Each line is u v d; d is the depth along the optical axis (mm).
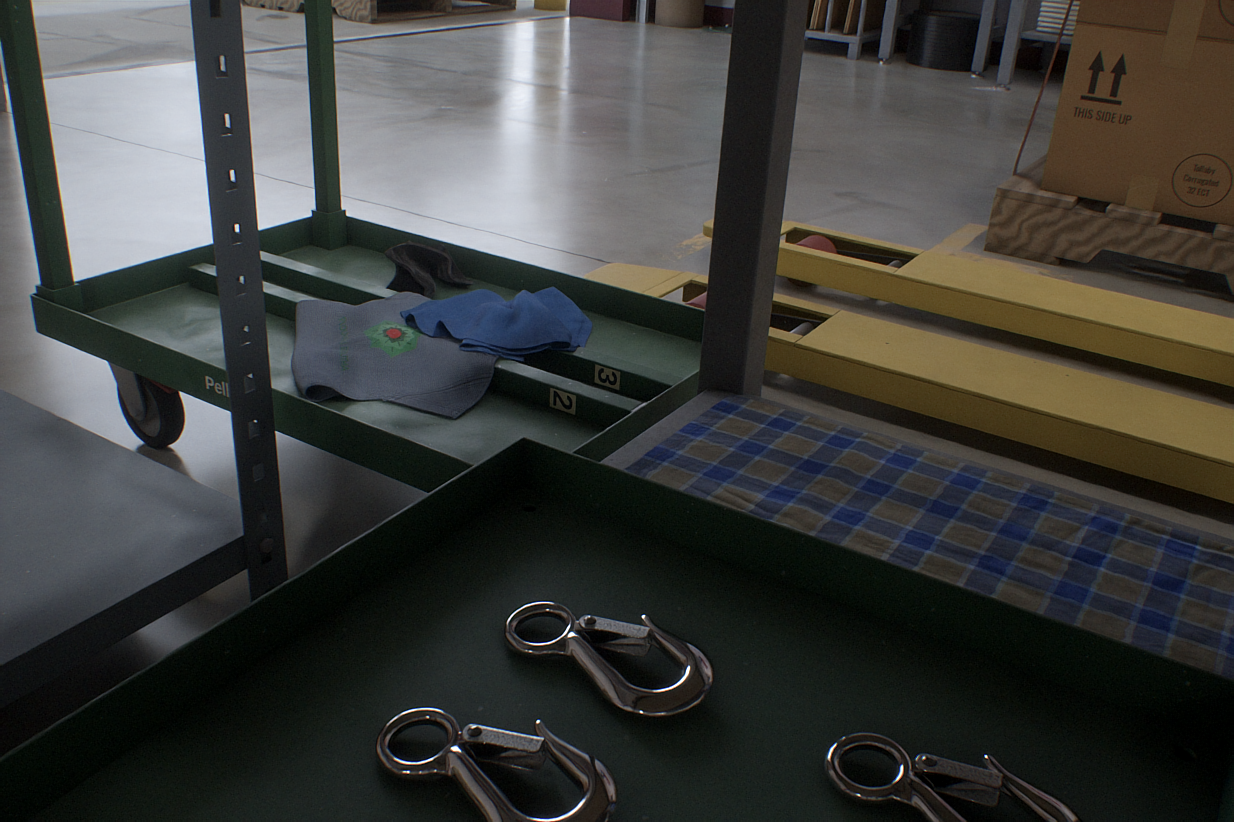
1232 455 1205
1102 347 1586
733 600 636
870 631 616
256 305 805
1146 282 2006
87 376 1396
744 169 897
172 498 906
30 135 1085
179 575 818
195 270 1310
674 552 678
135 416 1208
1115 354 1580
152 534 857
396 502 1162
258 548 877
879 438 906
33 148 1092
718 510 661
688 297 1679
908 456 883
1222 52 1838
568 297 1332
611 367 1117
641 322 1286
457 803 485
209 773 492
